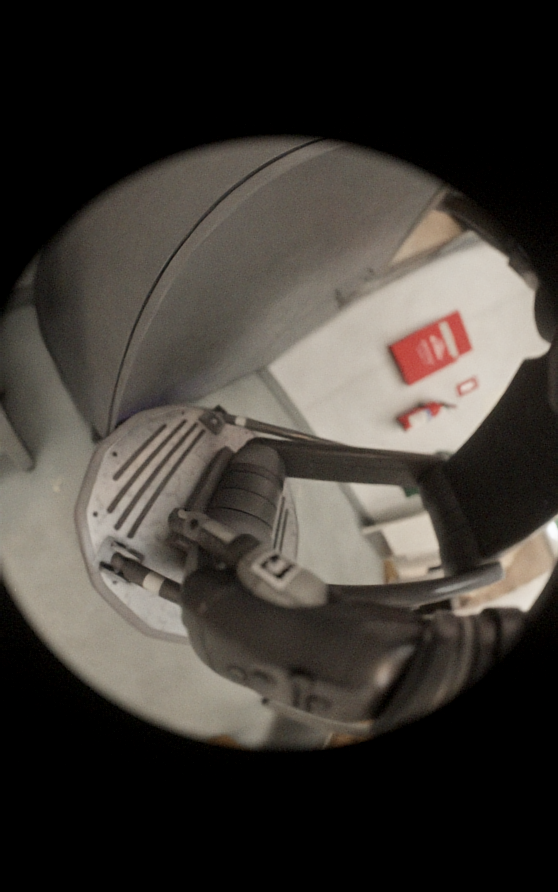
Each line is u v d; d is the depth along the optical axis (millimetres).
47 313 139
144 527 199
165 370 241
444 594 120
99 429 273
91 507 151
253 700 224
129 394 209
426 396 960
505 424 152
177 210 58
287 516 461
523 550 1226
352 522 1504
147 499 220
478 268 373
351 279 367
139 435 246
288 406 1302
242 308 233
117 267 91
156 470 249
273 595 51
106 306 120
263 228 94
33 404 194
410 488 1212
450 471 255
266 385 1254
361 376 1038
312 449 337
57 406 256
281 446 345
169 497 250
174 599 124
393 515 1626
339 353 1003
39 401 210
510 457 137
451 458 261
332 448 335
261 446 334
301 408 1285
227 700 189
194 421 353
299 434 369
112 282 101
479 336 616
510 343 513
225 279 144
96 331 142
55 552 160
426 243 430
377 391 1058
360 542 1478
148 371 203
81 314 130
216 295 162
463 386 822
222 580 59
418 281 609
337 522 1252
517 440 128
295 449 341
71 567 176
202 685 196
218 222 68
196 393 514
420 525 1311
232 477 279
